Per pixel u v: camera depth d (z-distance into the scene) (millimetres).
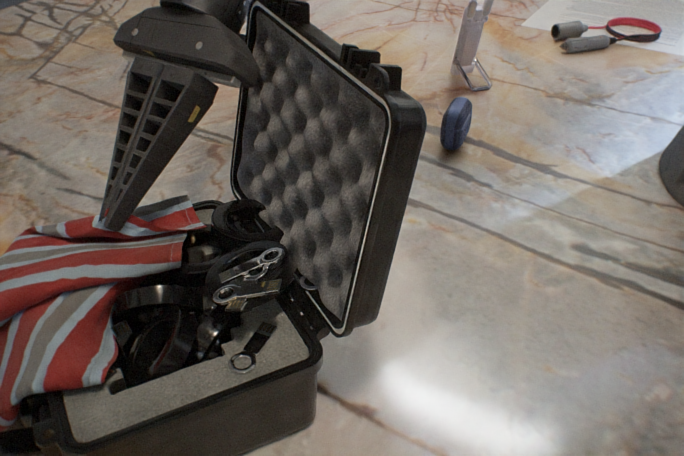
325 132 468
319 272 487
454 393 523
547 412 509
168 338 464
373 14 1183
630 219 702
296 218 520
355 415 506
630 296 610
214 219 541
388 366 544
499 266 643
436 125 864
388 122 389
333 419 504
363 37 1099
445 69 1000
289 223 540
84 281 490
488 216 707
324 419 504
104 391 442
